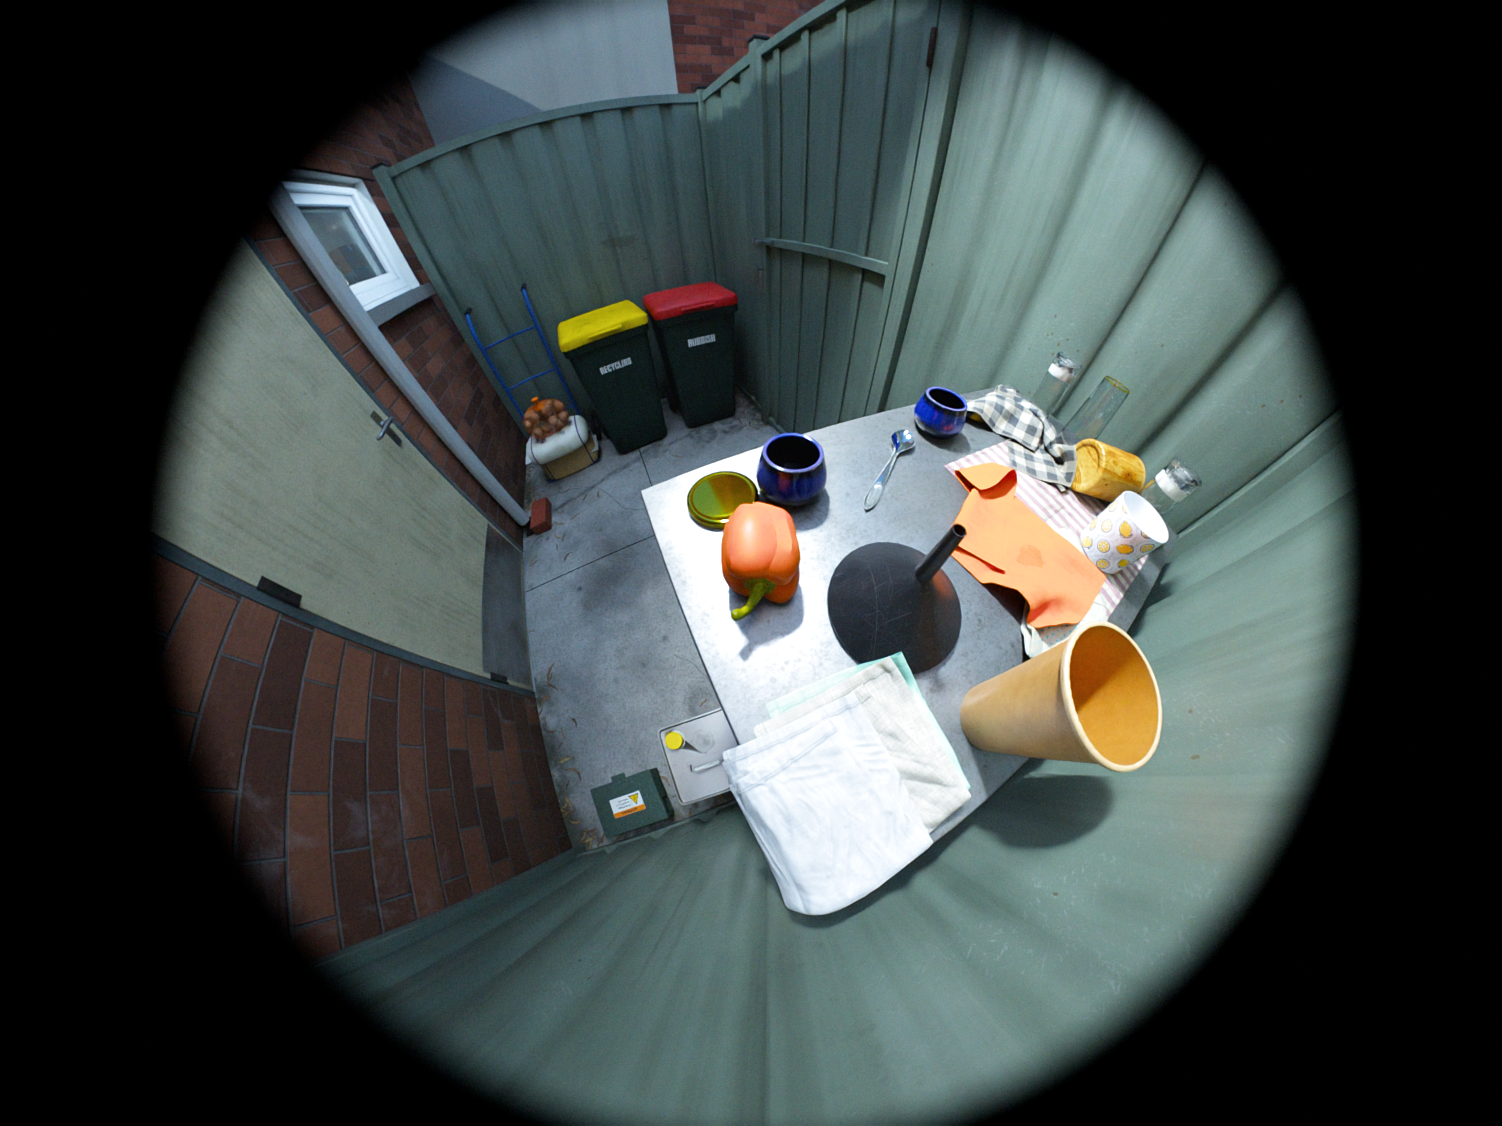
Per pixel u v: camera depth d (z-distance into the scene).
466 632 0.918
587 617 1.388
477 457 1.356
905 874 0.222
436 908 0.323
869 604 0.253
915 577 0.230
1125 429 0.377
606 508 1.740
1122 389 0.277
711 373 1.758
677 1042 0.089
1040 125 0.197
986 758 0.207
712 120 0.827
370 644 0.507
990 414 0.422
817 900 0.158
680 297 1.346
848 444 0.411
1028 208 0.318
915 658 0.242
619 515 1.705
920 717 0.223
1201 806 0.065
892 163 0.466
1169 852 0.062
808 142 0.595
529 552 1.603
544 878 0.588
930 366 0.777
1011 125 0.236
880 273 0.707
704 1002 0.130
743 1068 0.072
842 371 1.122
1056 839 0.131
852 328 0.951
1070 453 0.355
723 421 2.120
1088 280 0.310
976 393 0.501
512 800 0.748
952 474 0.379
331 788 0.275
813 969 0.132
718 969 0.173
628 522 1.675
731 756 0.230
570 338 1.198
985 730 0.190
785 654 0.270
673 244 1.400
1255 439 0.174
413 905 0.286
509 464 1.744
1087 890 0.082
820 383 1.319
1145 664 0.115
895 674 0.237
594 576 1.504
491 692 0.923
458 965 0.172
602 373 1.441
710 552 0.327
